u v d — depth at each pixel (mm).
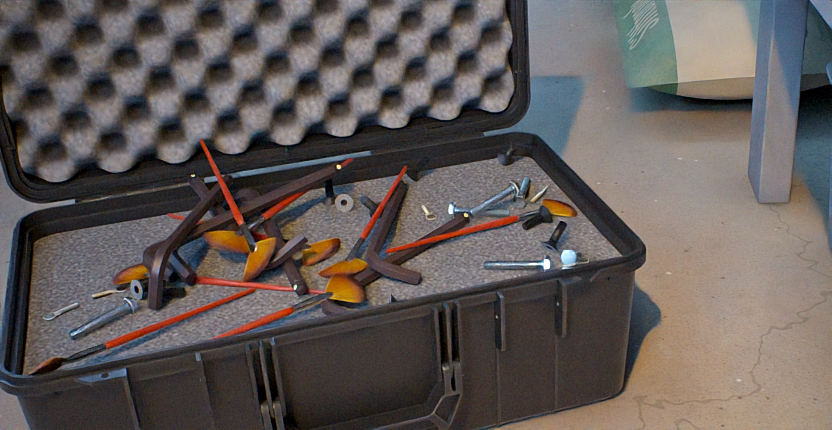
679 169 1388
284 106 1054
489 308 863
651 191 1335
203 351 788
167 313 870
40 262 954
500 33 1098
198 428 828
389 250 917
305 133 1075
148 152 1028
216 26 1005
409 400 882
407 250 928
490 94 1122
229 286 905
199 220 931
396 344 850
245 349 797
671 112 1560
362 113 1073
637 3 1690
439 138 1105
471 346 876
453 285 893
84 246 977
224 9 996
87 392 782
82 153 998
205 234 928
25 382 760
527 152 1116
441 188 1057
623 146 1459
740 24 1480
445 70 1078
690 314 1085
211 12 1001
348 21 1041
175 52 1001
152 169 1034
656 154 1432
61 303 890
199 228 929
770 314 1080
